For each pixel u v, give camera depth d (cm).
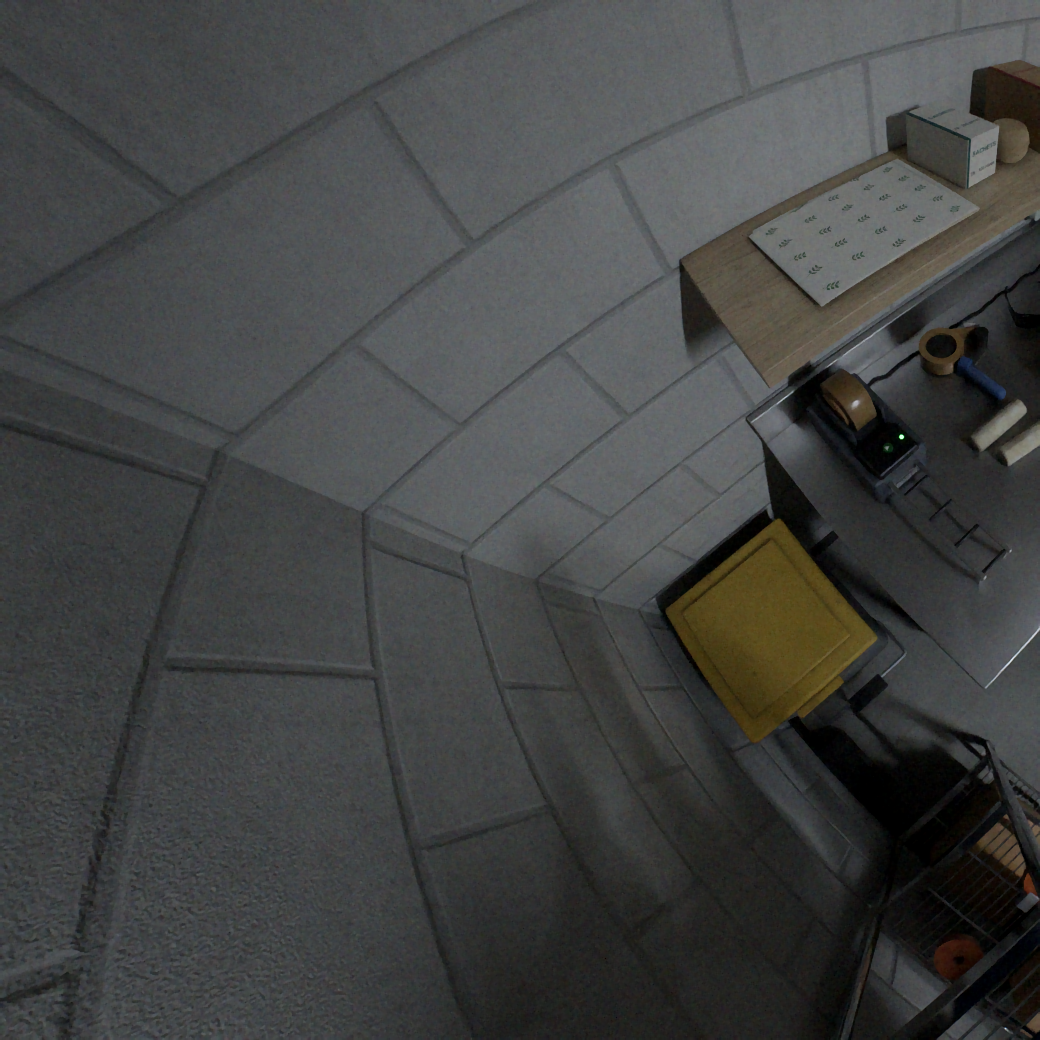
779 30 48.3
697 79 44.6
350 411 25.0
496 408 43.5
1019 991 38.9
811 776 97.6
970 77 79.3
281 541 16.0
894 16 59.1
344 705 14.5
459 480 41.3
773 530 106.0
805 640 90.0
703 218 57.4
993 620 78.3
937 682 138.8
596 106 37.0
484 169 30.1
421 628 28.7
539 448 52.2
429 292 30.1
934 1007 22.5
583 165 39.6
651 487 77.2
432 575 35.8
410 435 32.9
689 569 102.7
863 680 136.9
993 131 66.1
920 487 93.6
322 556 20.0
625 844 32.7
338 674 15.6
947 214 64.7
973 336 116.1
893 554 84.6
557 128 34.7
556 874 21.3
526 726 34.8
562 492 59.3
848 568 161.3
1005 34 77.8
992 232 66.5
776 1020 22.1
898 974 41.9
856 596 155.2
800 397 96.9
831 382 81.4
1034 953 47.1
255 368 14.9
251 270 13.0
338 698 14.3
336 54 13.2
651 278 55.8
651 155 46.0
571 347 50.2
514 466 49.3
